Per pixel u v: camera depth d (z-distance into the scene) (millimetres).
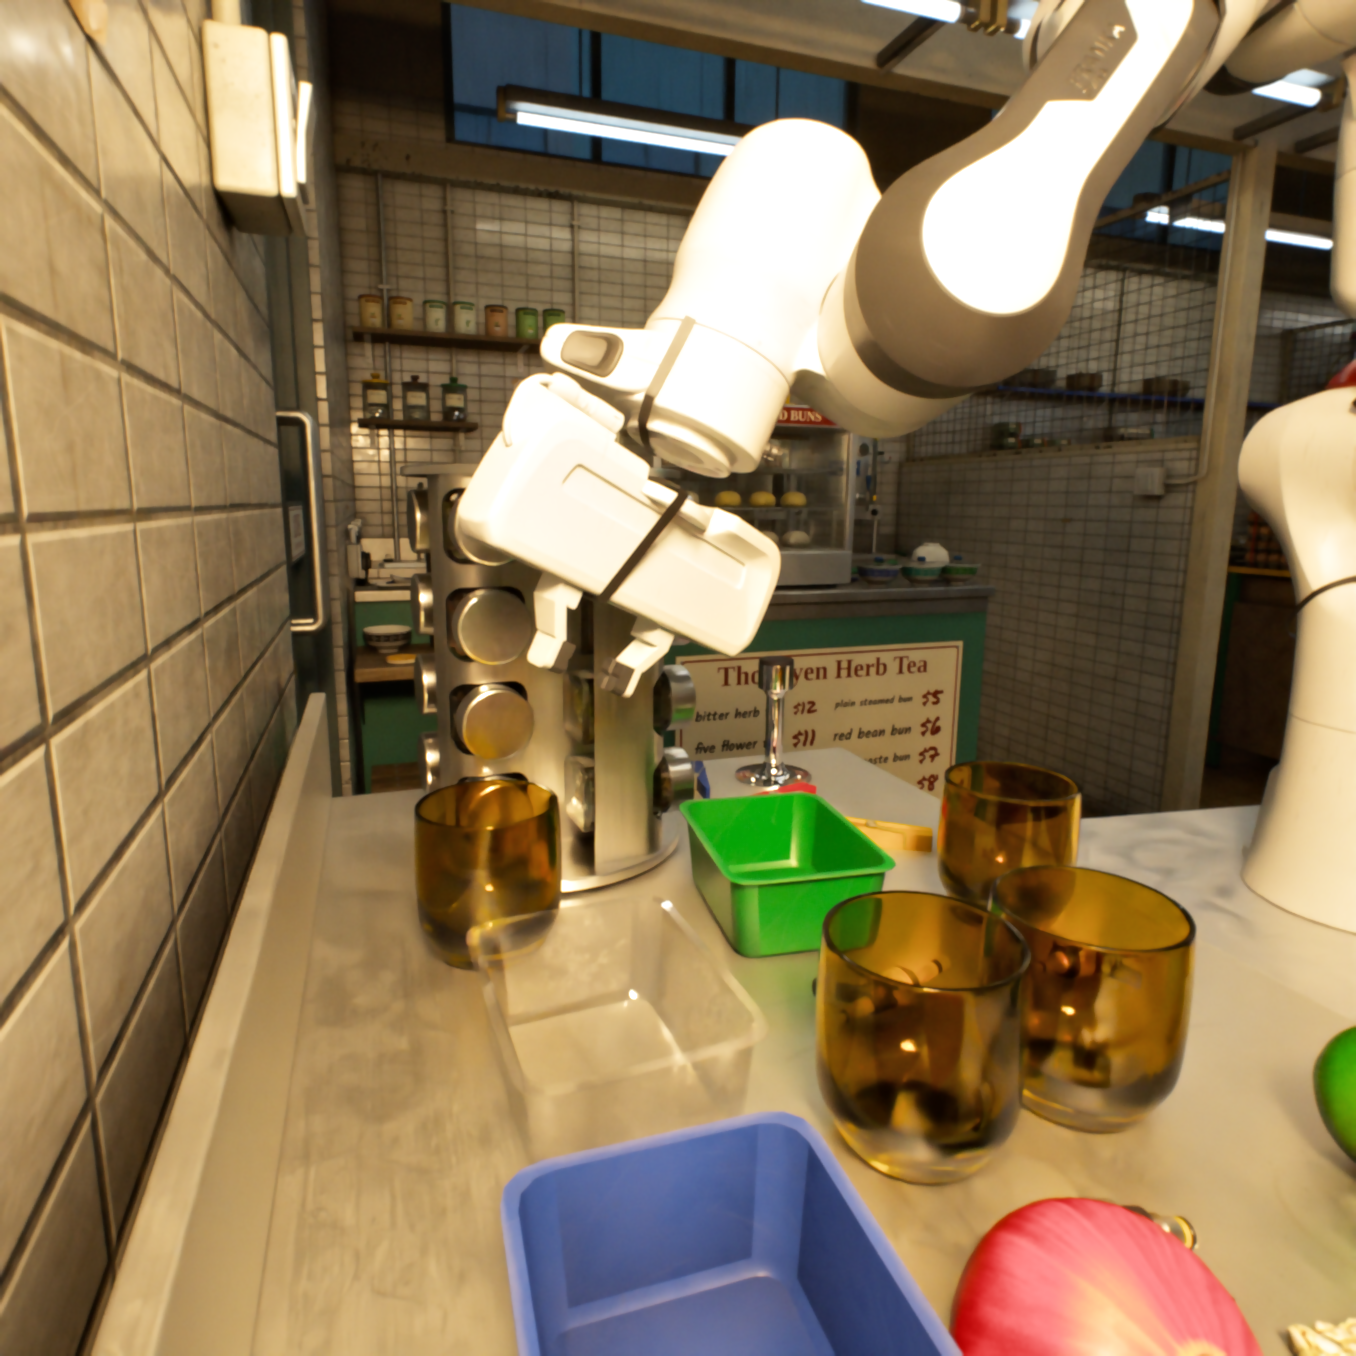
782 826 582
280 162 490
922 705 2391
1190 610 2707
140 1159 262
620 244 3533
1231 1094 363
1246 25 471
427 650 2089
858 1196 246
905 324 371
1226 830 793
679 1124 343
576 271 3471
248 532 549
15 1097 181
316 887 528
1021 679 3427
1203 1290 198
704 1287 270
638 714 555
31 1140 187
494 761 534
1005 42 2116
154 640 310
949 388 390
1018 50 2131
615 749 552
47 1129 196
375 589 2152
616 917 512
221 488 461
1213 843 762
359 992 432
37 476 210
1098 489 3015
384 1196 306
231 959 294
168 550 337
